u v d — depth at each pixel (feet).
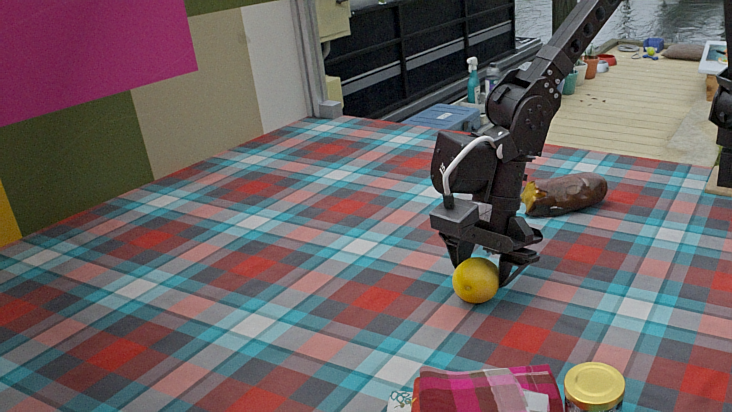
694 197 3.679
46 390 2.152
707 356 2.378
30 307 2.607
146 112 3.728
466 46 15.332
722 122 3.682
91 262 2.954
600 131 11.846
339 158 4.206
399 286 2.800
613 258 3.037
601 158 4.233
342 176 3.927
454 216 2.312
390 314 2.608
